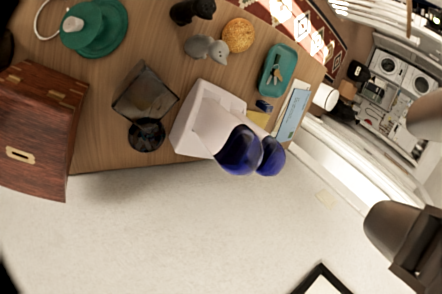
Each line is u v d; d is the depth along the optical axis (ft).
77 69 0.483
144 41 0.666
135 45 0.647
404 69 7.522
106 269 0.469
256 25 1.002
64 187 0.420
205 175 1.426
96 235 0.579
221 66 1.071
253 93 1.407
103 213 0.712
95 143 0.774
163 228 0.858
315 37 4.903
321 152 5.017
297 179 1.928
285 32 4.114
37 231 0.294
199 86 0.981
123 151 0.952
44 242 0.295
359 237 1.348
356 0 3.060
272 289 0.744
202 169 1.477
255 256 0.928
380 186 3.740
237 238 1.009
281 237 1.130
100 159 0.848
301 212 1.448
